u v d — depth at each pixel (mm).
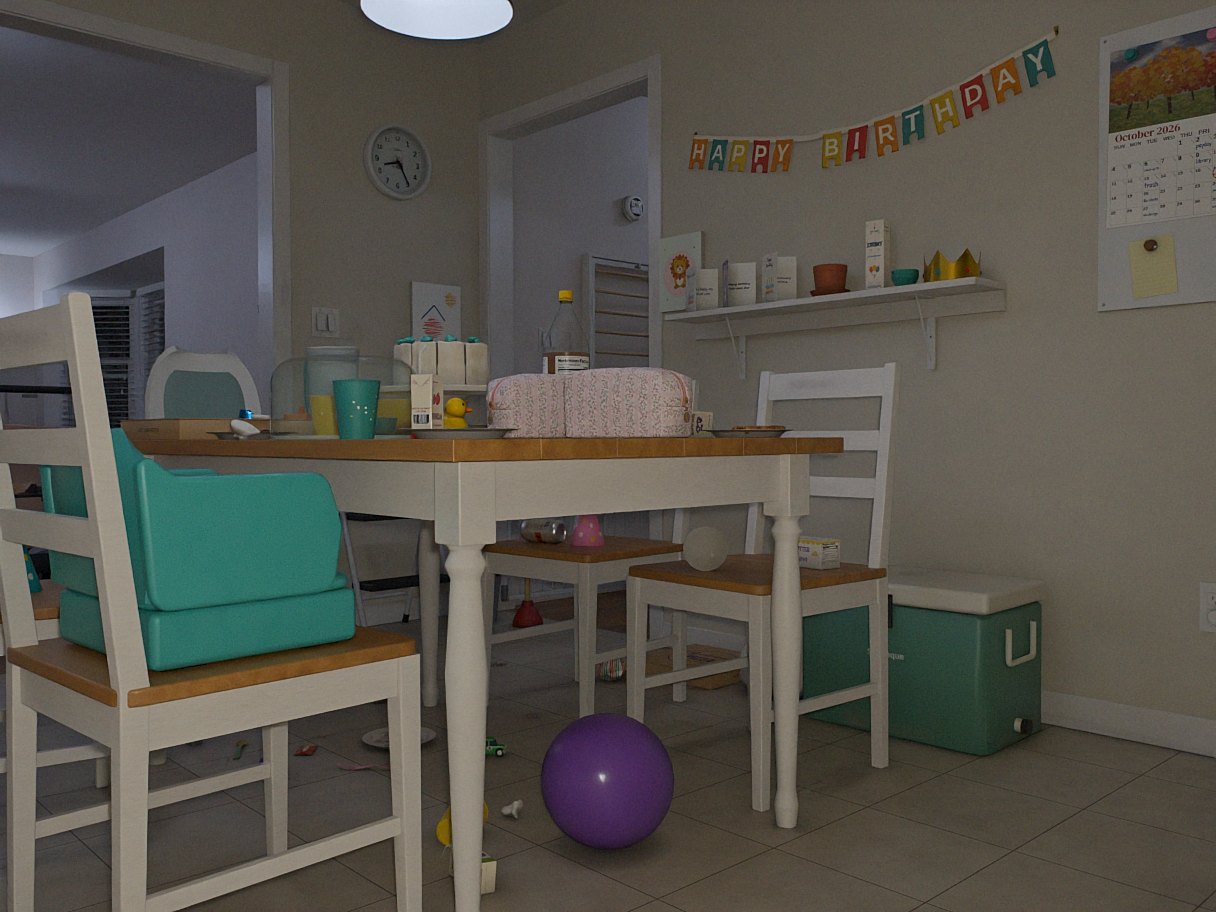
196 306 6809
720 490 1846
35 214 7802
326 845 1429
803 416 3256
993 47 2780
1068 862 1821
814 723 2710
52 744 2551
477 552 1472
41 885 1744
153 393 2970
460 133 4416
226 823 2022
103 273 8406
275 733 1774
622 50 3826
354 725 2709
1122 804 2107
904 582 2593
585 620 2619
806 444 1901
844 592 2251
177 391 3025
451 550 1469
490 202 4439
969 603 2428
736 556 2566
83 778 2294
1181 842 1909
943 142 2891
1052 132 2667
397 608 4224
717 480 1840
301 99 3922
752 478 1907
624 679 3212
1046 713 2695
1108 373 2576
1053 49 2662
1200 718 2429
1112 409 2570
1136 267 2511
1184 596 2457
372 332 4140
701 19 3540
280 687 1373
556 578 2694
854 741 2549
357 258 4091
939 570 2822
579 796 1776
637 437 1699
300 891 1717
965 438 2857
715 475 1836
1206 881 1742
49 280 9254
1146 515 2516
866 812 2067
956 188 2865
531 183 4682
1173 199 2448
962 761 2389
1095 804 2107
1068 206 2641
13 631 1474
